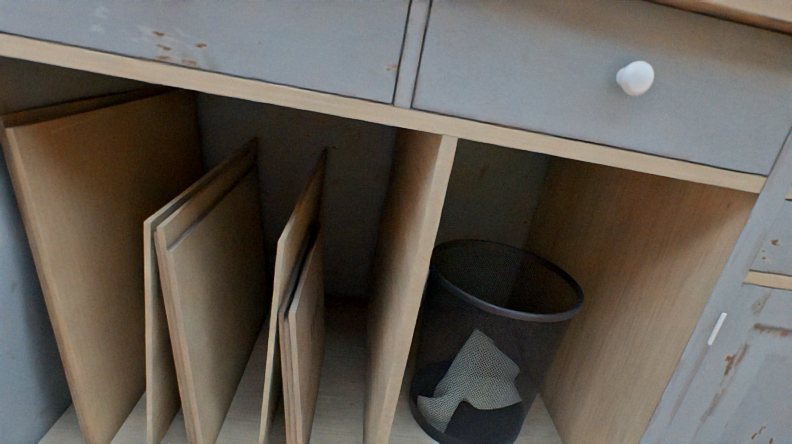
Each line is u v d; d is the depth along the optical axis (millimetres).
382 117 489
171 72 459
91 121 663
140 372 818
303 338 711
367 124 1119
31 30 438
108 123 705
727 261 581
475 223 1233
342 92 477
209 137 1106
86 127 652
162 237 584
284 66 464
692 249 652
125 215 759
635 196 804
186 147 1002
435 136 546
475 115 494
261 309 1073
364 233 1223
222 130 1102
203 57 456
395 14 453
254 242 999
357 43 460
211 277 733
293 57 461
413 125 494
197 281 674
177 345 645
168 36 447
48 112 600
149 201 840
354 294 1289
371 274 1269
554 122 502
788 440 712
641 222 777
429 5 498
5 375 611
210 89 467
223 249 790
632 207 808
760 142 526
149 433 700
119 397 751
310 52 461
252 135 1111
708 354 637
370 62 468
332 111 483
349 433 838
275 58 460
